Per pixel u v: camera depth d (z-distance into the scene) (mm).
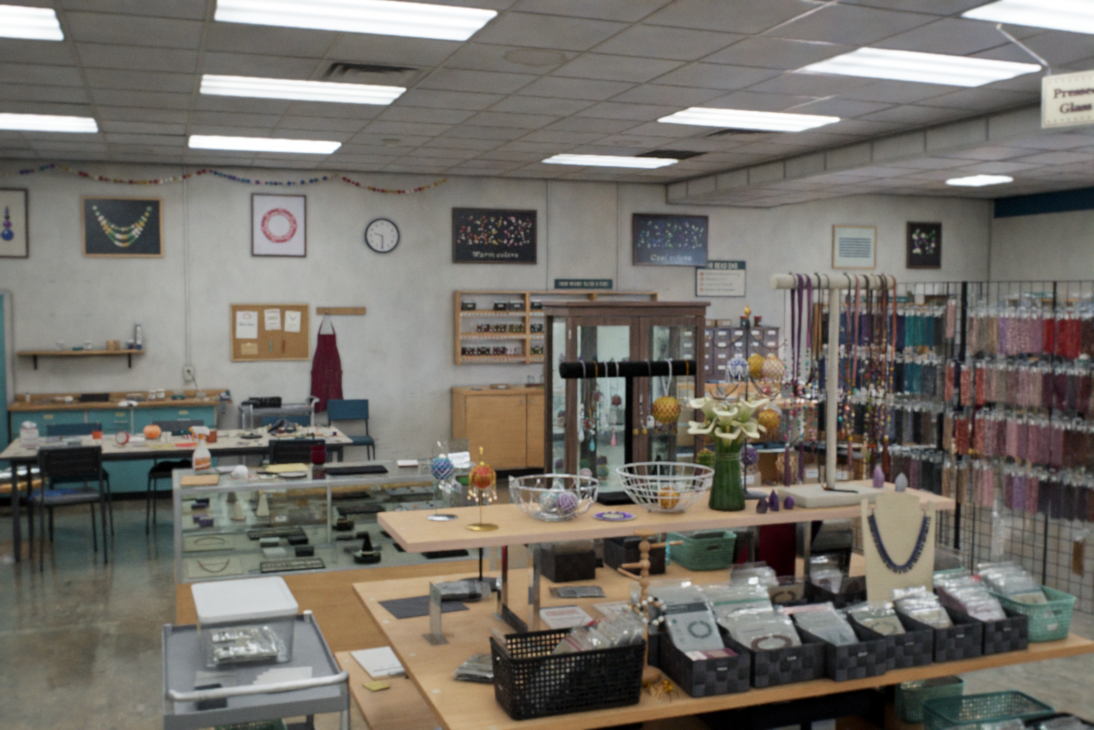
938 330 6654
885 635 2816
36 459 7315
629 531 2930
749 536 3464
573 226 11282
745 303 12045
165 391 9993
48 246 9582
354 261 10527
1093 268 11684
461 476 3596
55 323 9645
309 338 10411
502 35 5042
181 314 10010
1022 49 5256
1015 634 2860
